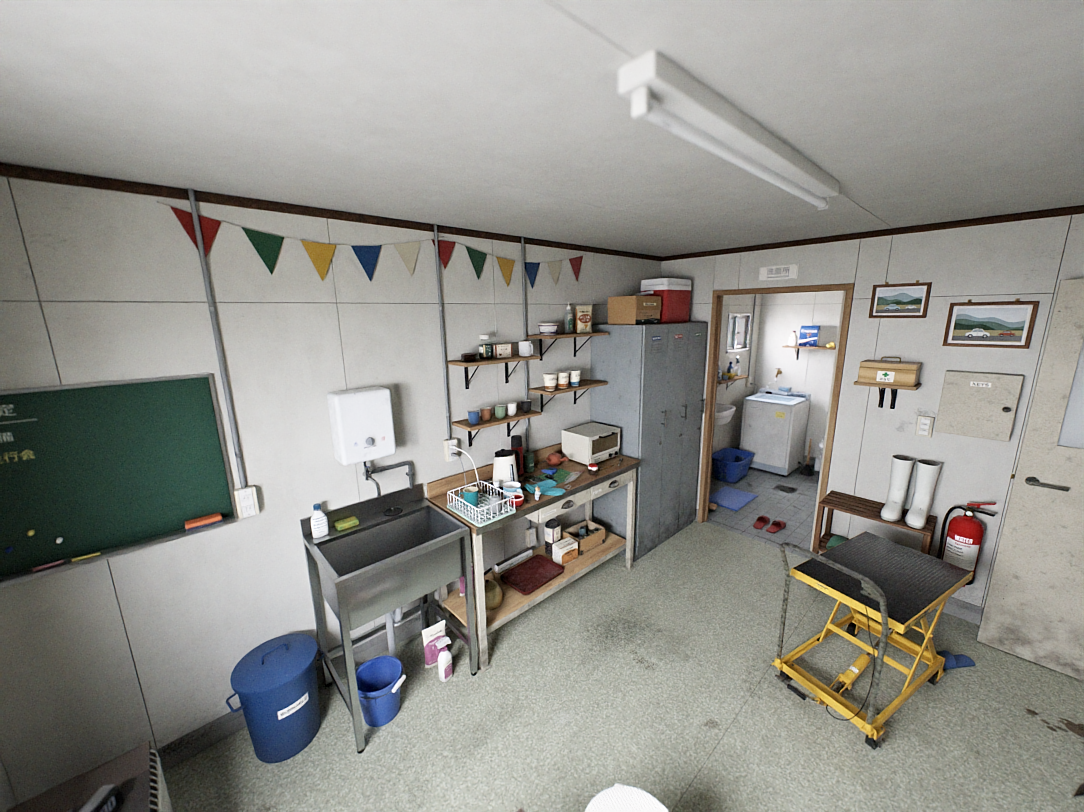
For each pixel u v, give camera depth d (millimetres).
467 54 784
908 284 2522
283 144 1178
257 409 1823
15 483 1384
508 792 1689
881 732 1795
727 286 3320
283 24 696
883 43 770
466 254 2398
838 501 2822
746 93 940
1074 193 1818
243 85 877
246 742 1904
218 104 953
